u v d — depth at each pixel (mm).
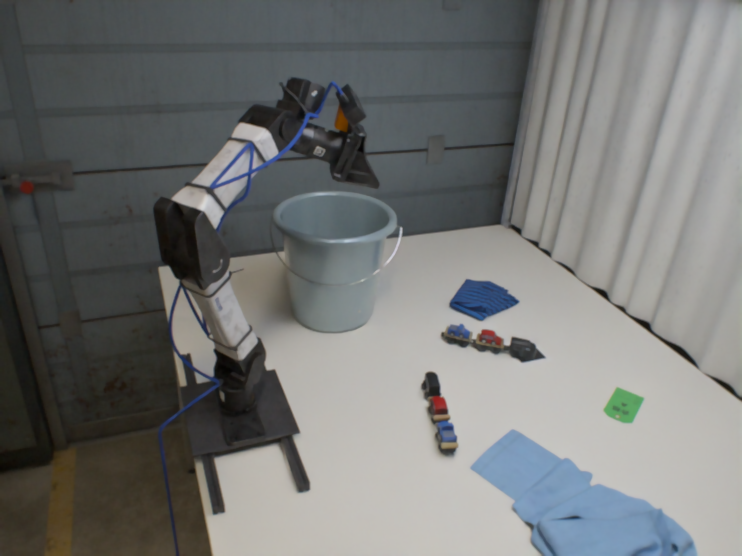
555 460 1147
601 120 1629
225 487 1057
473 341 1441
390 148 2027
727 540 1013
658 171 1473
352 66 1852
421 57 1913
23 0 1494
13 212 1718
